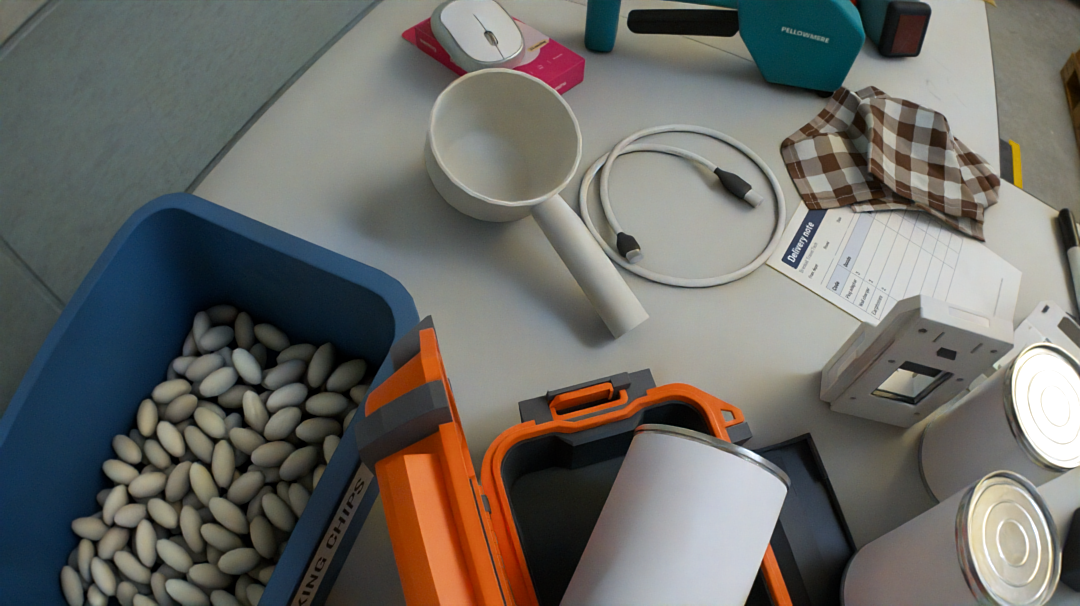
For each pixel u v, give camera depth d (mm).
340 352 394
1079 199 1812
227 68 457
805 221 489
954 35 662
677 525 260
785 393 418
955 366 329
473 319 432
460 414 399
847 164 509
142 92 381
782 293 456
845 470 392
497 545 314
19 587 250
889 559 306
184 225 346
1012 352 406
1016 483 280
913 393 383
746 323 442
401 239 460
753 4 491
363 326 350
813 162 512
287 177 485
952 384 346
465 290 443
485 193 477
